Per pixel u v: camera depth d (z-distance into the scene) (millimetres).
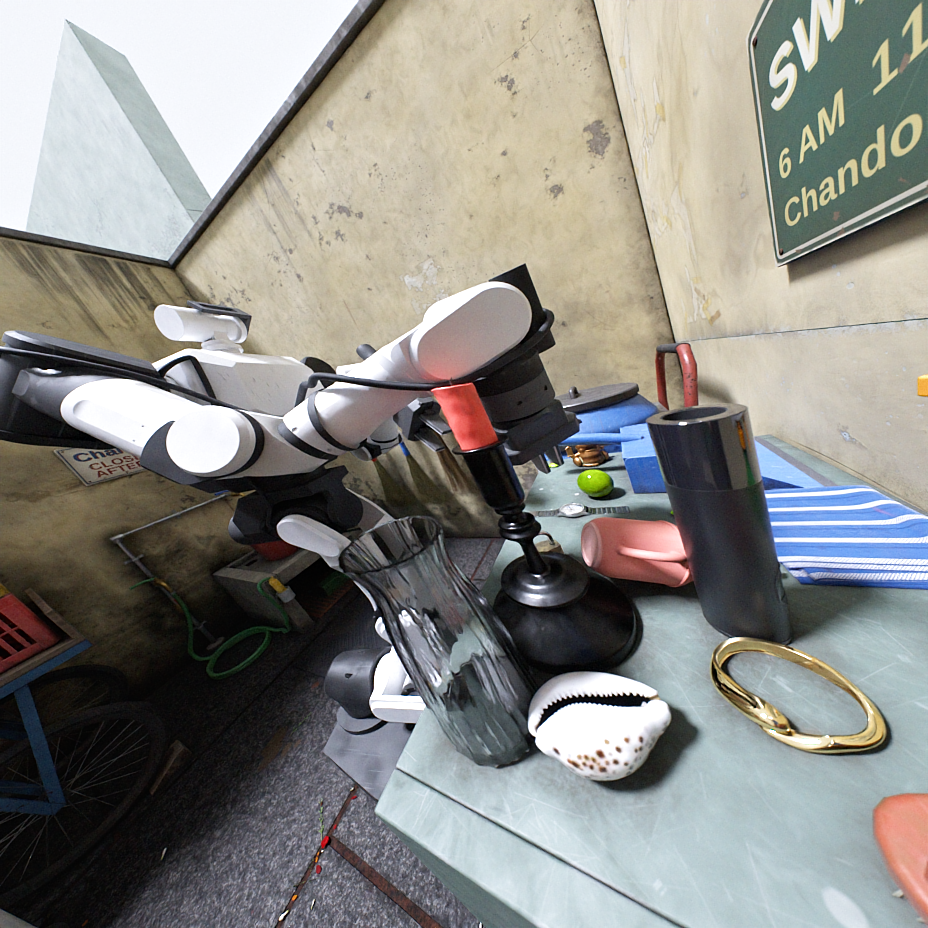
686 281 741
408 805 183
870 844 128
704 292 654
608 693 186
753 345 519
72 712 1170
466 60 912
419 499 1929
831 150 259
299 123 1187
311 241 1402
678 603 265
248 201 1441
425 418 472
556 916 132
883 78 207
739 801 149
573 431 351
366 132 1107
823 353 362
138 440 271
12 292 1318
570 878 141
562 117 884
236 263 1649
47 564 1210
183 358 401
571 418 349
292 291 1580
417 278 1278
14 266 1342
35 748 756
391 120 1059
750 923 119
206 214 1556
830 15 227
